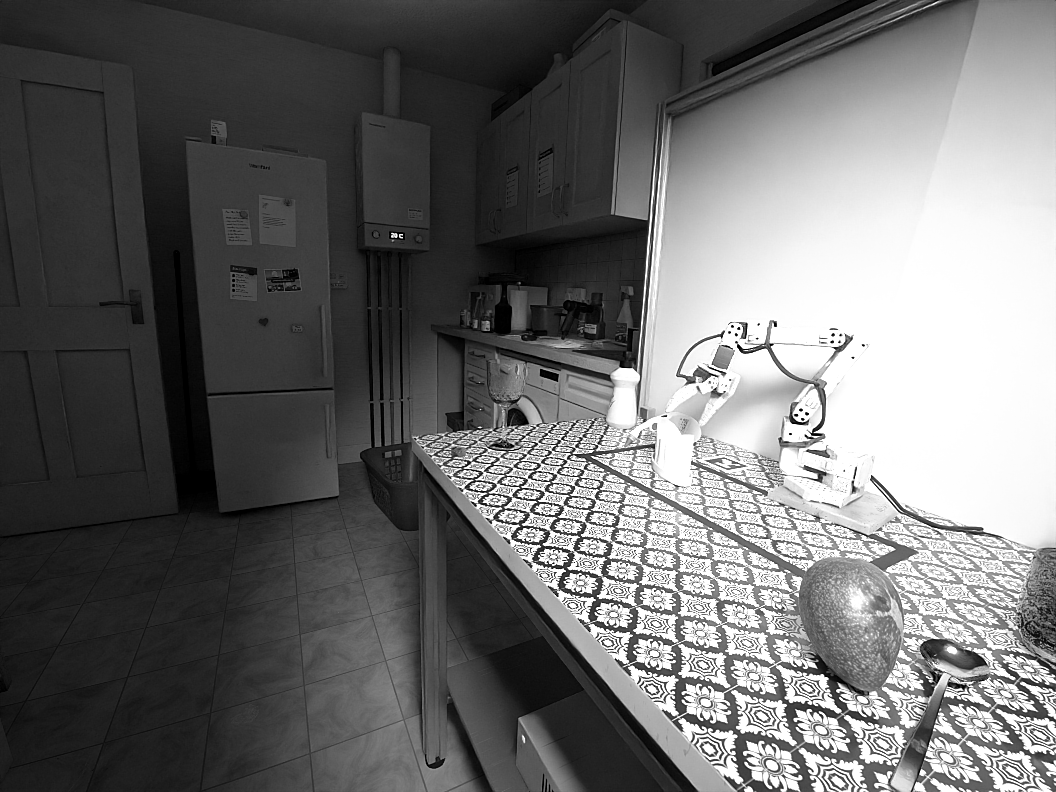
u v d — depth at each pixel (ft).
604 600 1.433
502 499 2.140
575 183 6.781
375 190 8.269
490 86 9.652
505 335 7.642
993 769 0.895
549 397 6.222
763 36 5.240
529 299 9.284
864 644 1.062
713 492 2.320
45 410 6.196
